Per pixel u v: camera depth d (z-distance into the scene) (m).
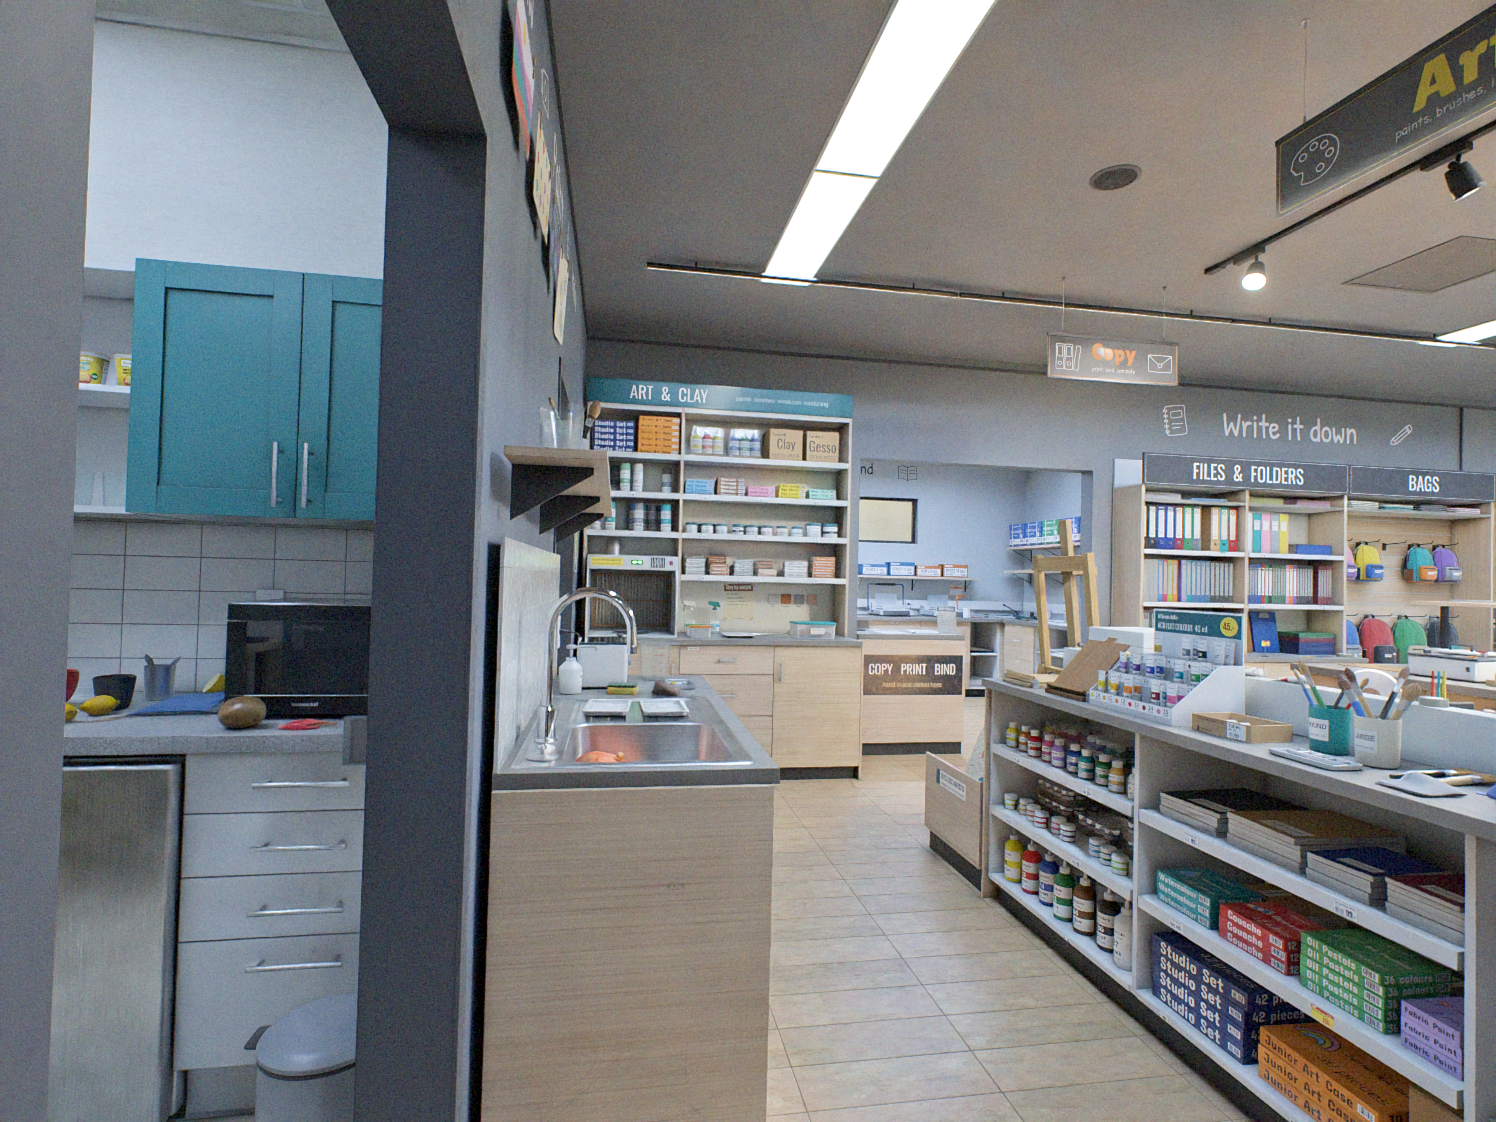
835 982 2.398
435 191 1.276
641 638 4.631
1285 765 1.694
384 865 1.245
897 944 2.659
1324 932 1.724
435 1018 1.255
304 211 2.293
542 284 2.292
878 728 5.512
